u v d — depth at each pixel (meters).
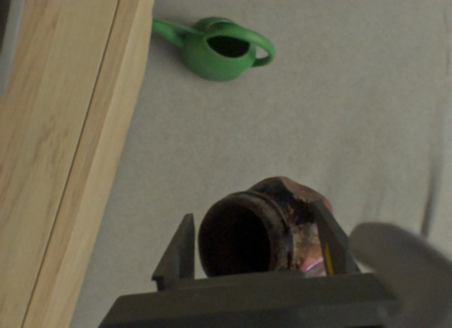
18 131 0.365
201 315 0.122
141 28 0.506
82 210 0.408
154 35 1.262
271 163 1.366
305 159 1.393
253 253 0.273
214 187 1.327
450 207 1.526
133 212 1.273
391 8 1.434
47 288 0.379
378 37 1.429
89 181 0.388
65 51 0.371
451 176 1.521
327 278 0.135
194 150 1.306
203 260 0.226
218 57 1.115
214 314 0.122
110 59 0.381
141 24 0.486
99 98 0.380
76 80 0.374
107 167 0.640
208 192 1.323
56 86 0.370
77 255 0.549
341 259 0.159
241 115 1.335
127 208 1.269
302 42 1.369
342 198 1.430
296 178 1.389
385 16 1.431
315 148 1.399
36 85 0.367
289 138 1.376
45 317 0.380
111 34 0.380
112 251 1.265
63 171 0.375
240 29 1.015
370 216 1.457
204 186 1.319
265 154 1.360
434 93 1.488
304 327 0.121
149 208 1.284
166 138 1.285
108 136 0.464
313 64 1.382
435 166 1.504
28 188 0.369
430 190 1.505
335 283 0.131
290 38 1.359
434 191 1.508
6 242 0.368
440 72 1.489
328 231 0.183
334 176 1.419
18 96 0.364
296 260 0.226
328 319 0.120
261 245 0.285
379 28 1.428
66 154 0.375
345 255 0.152
